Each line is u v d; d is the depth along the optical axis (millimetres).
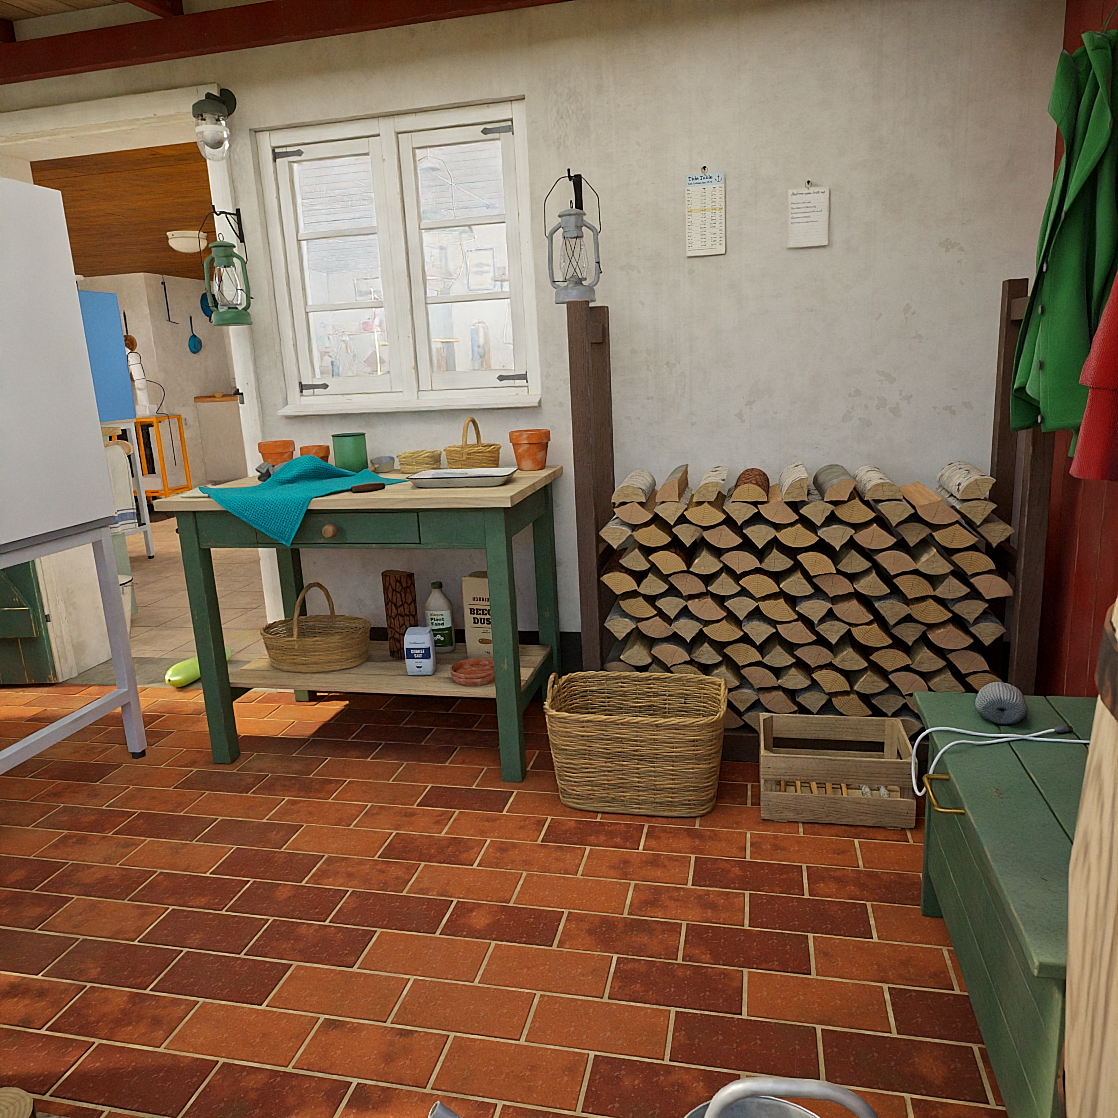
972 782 1241
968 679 2132
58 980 1594
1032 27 2075
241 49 2509
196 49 2492
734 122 2267
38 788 2354
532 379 2579
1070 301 1625
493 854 1927
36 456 2119
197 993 1538
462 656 2561
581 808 2090
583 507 2215
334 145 2562
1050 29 2068
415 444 2674
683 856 1882
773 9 2187
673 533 2284
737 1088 892
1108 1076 493
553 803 2136
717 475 2260
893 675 2163
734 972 1522
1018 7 2072
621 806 2062
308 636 2678
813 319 2335
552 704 2163
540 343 2516
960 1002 1428
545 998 1484
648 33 2262
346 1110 1279
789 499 2111
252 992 1533
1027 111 2118
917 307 2273
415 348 2654
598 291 2444
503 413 2589
